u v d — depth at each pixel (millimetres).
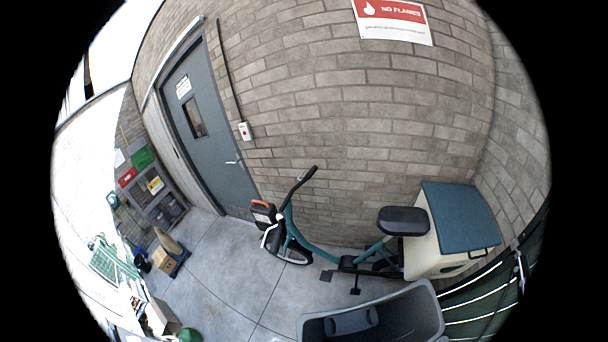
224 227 1830
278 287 1092
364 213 935
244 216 1791
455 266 289
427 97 383
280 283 1126
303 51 455
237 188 1398
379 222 499
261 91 638
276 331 719
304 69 511
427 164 559
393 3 161
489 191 284
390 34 281
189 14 289
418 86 376
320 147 743
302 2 278
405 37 260
